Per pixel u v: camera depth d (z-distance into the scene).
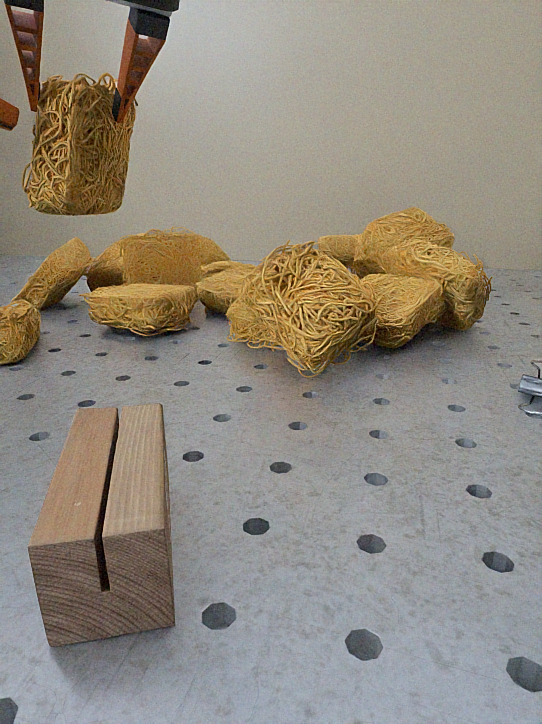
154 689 0.146
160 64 0.962
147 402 0.349
